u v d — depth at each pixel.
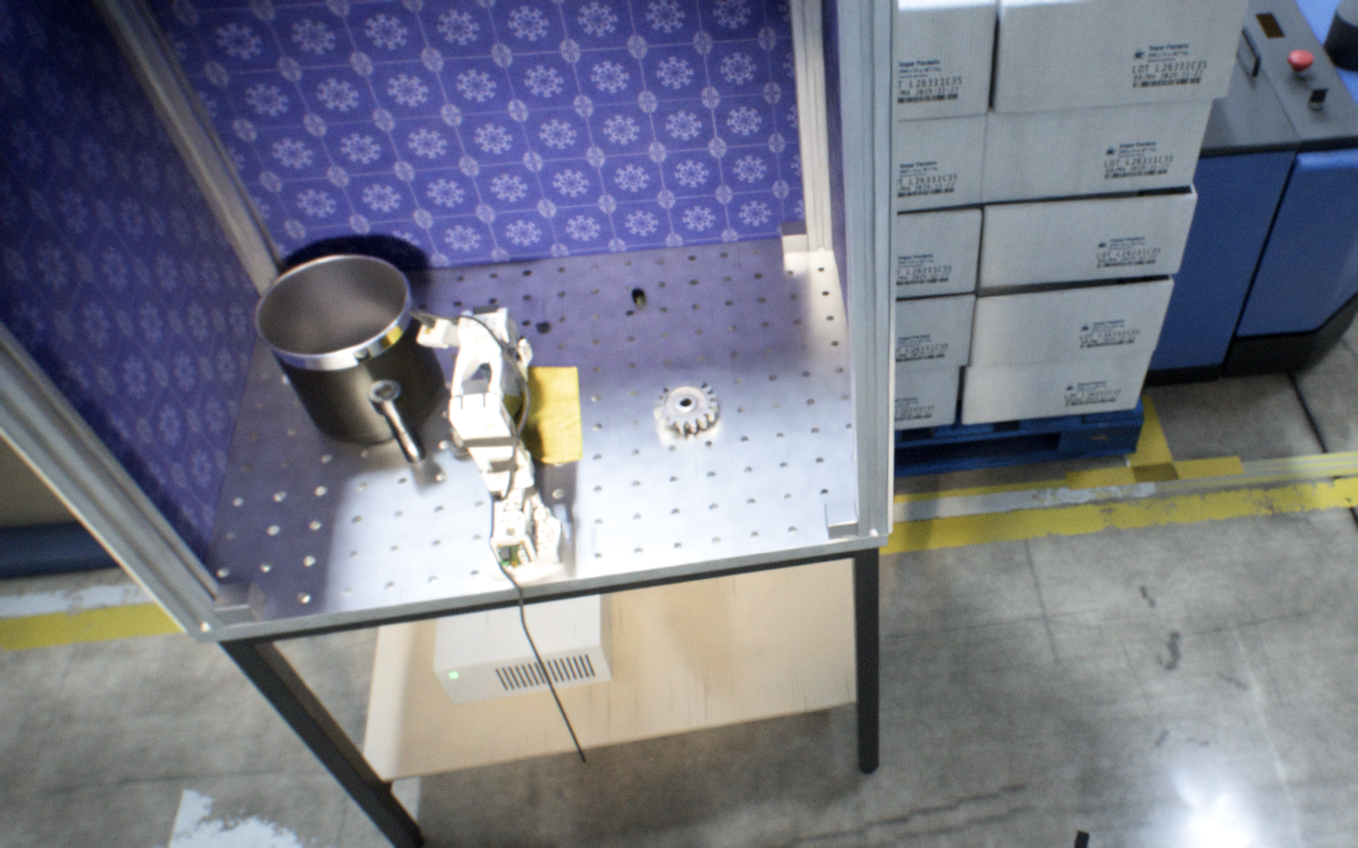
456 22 1.561
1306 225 2.443
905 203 2.052
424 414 1.664
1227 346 2.704
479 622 1.973
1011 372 2.417
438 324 1.526
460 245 1.836
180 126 1.569
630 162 1.773
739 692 2.043
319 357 1.502
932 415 2.504
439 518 1.572
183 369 1.525
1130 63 1.889
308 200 1.727
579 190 1.796
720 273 1.881
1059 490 2.620
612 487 1.612
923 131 1.945
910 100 1.874
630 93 1.685
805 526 1.582
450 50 1.589
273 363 1.729
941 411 2.498
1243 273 2.522
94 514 1.269
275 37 1.534
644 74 1.666
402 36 1.563
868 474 1.470
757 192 1.858
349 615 1.491
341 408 1.583
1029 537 2.537
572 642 1.954
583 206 1.820
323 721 1.718
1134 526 2.566
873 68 1.024
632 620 2.124
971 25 1.794
